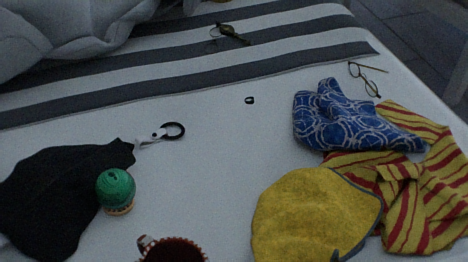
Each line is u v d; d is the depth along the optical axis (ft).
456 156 2.752
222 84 3.248
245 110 3.082
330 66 3.440
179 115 3.037
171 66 3.390
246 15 3.907
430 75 6.186
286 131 2.950
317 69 3.410
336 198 2.485
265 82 3.293
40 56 3.111
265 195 2.513
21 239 2.270
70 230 2.354
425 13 7.306
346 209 2.460
